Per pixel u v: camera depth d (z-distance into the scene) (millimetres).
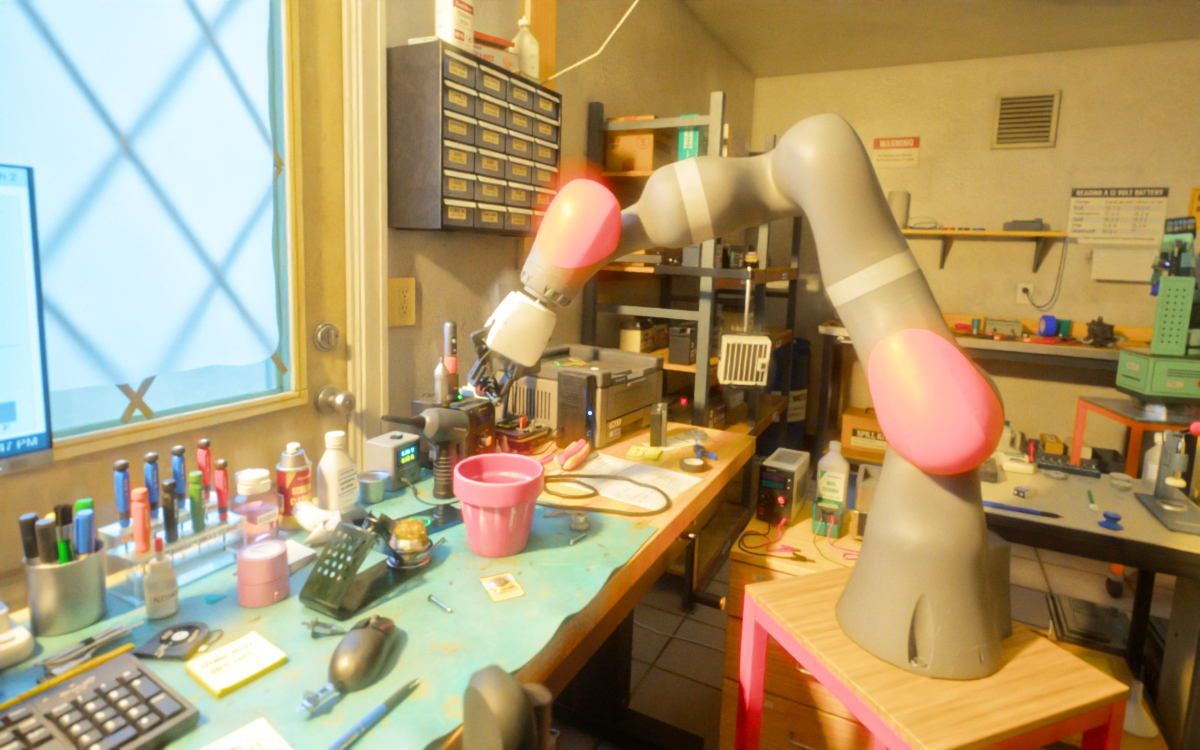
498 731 439
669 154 2415
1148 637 1733
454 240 1704
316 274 1364
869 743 1386
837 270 955
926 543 913
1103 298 3468
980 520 938
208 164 1142
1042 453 3263
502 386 1083
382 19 1401
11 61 891
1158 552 1125
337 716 632
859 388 4093
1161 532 1170
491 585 884
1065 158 3487
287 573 843
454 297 1725
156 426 1091
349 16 1359
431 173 1403
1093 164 3433
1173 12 2879
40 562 730
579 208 1001
